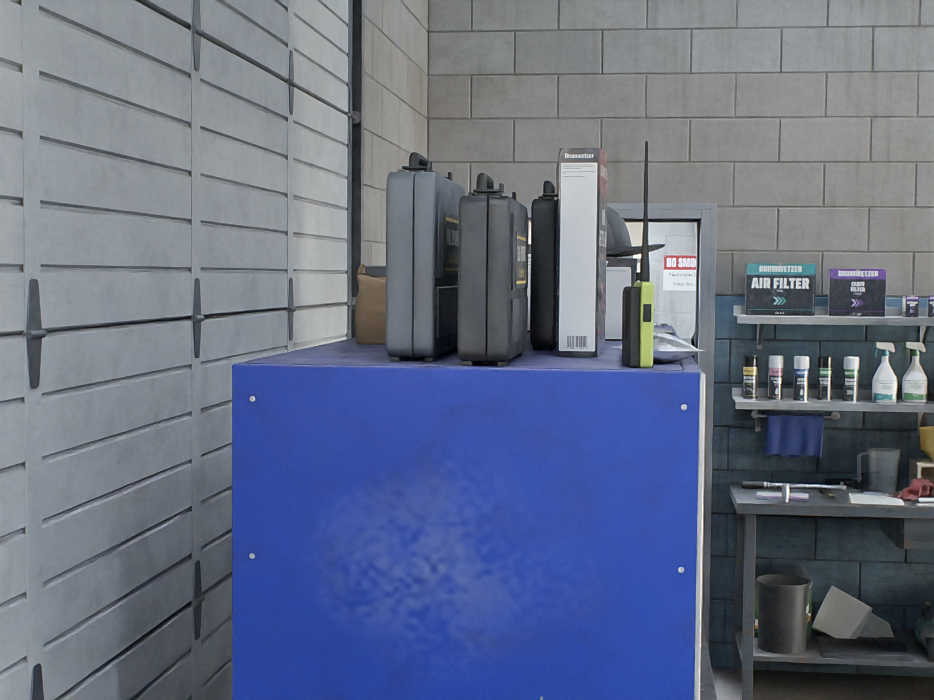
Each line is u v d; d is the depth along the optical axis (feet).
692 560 6.652
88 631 8.239
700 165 21.771
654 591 6.681
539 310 8.300
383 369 6.776
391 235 7.102
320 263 14.087
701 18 21.653
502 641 6.778
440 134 22.213
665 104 21.784
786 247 21.686
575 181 7.653
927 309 21.006
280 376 6.837
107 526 8.510
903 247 21.482
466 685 6.810
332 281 14.651
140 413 9.046
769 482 21.901
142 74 8.988
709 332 21.847
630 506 6.673
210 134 10.460
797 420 21.448
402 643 6.836
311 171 13.641
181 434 9.867
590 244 7.658
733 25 21.601
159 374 9.438
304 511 6.858
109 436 8.539
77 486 8.044
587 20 21.856
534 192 22.088
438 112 22.197
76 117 7.949
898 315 21.522
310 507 6.854
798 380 21.023
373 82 17.725
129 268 8.867
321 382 6.815
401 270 7.106
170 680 9.713
